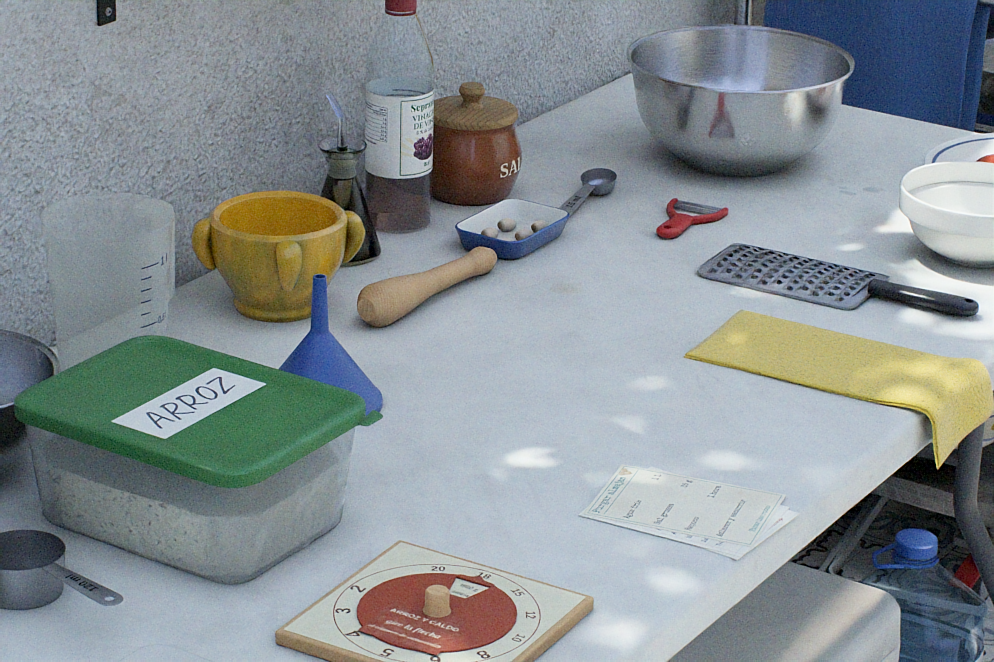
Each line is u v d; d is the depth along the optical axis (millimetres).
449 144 2900
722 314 2660
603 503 2261
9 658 2002
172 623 2058
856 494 2358
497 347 2570
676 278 2747
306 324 2611
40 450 2335
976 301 2708
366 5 2895
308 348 2402
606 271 2760
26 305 2531
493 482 2298
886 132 3200
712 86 3170
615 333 2609
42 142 2496
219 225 2581
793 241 2854
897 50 3355
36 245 2523
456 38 3065
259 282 2575
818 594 2973
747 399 2471
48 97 2488
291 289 2570
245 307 2619
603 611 2092
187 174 2695
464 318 2634
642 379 2508
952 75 3333
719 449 2370
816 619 2920
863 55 3385
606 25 3356
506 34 3156
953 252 2764
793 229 2887
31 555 2124
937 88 3353
